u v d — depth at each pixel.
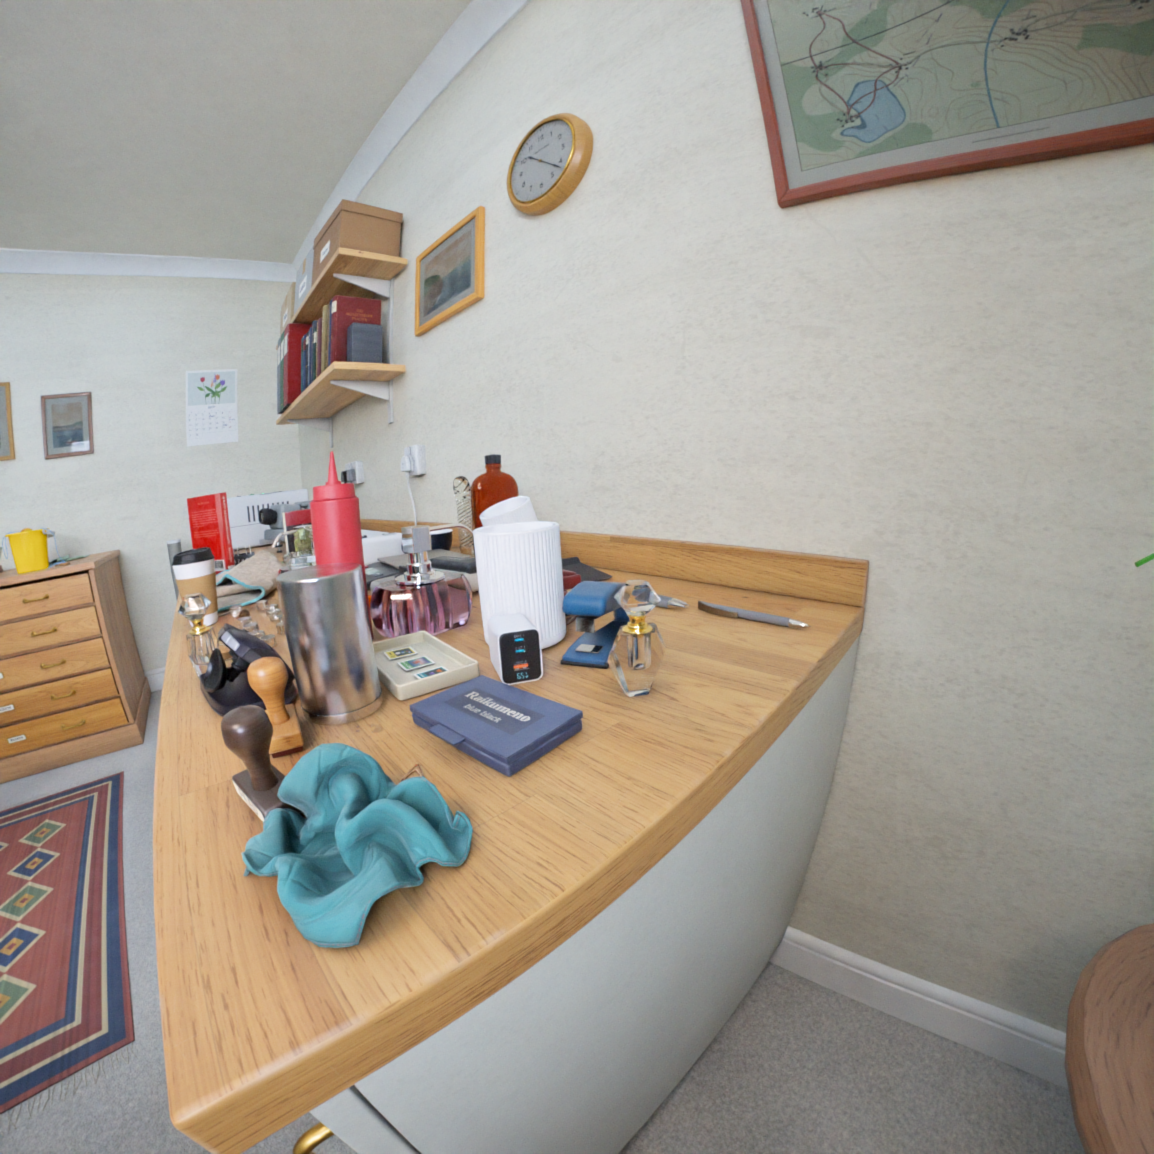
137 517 1.732
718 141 0.514
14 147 0.604
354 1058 0.097
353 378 1.235
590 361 0.788
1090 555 0.334
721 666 0.390
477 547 0.433
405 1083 0.114
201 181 1.105
